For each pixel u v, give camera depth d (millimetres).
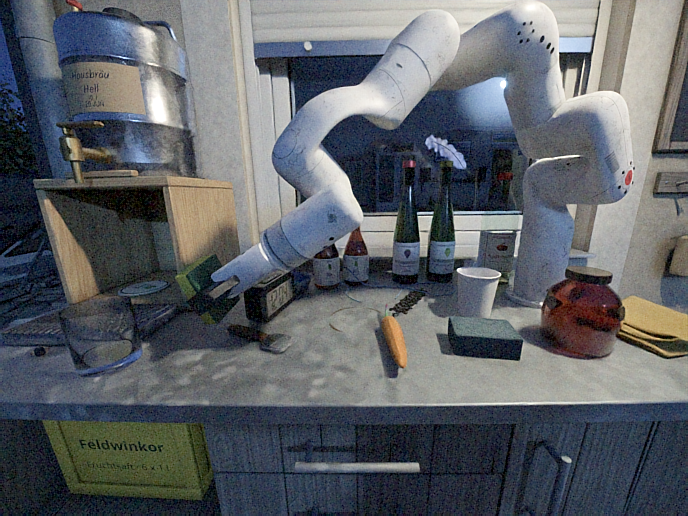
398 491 388
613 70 755
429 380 355
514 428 358
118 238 685
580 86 831
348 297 645
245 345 444
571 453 366
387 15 773
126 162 525
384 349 427
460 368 378
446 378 358
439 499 390
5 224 2611
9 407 325
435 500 391
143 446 524
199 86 752
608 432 356
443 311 561
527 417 316
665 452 364
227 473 386
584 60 813
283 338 465
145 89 518
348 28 786
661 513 393
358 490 389
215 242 675
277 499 395
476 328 416
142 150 532
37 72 654
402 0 763
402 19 776
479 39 394
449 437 362
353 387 344
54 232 535
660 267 862
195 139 631
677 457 366
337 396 329
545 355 403
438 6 768
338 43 792
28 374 373
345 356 411
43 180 508
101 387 347
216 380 360
